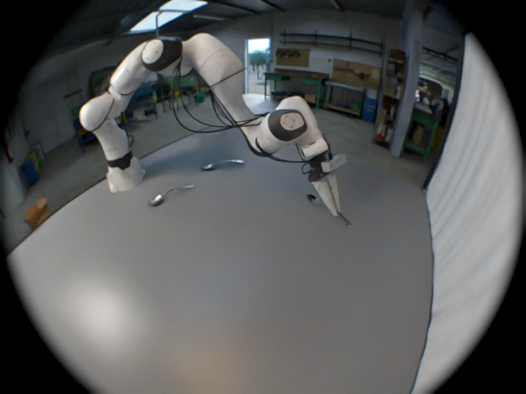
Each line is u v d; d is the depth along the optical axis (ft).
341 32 11.951
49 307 0.727
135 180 2.229
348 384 0.656
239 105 1.727
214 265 1.413
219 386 0.690
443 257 1.143
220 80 1.390
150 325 0.953
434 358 0.515
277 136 1.487
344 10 10.419
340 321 1.032
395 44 9.936
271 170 2.544
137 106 12.142
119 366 0.635
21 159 5.900
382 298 1.122
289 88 17.960
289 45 15.211
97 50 11.586
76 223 1.610
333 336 0.951
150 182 2.309
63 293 0.908
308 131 1.629
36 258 1.051
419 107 7.242
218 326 1.025
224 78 1.382
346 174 2.511
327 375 0.735
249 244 1.592
